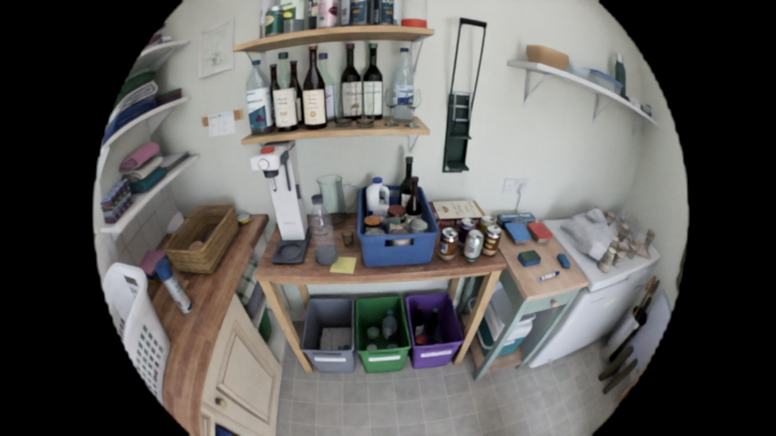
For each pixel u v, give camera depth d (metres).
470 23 0.729
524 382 1.248
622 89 0.816
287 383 1.267
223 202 1.158
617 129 1.092
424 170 1.173
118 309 0.406
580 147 1.154
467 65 0.929
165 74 0.740
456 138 1.007
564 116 1.058
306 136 0.799
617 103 0.999
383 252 0.894
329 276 0.888
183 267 0.797
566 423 0.872
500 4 0.768
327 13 0.606
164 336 0.497
